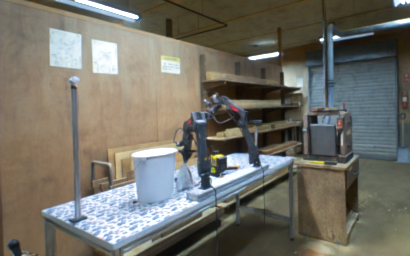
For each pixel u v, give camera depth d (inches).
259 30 223.18
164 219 49.36
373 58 240.50
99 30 91.31
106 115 92.94
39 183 76.04
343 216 97.47
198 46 133.29
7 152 70.16
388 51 231.50
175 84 120.06
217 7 168.81
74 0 119.84
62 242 80.75
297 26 215.78
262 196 154.51
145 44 106.94
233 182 69.64
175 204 56.97
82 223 48.88
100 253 84.59
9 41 70.85
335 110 105.87
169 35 186.23
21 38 73.04
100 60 91.40
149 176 57.83
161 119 113.11
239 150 159.90
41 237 76.25
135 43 103.09
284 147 183.99
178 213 52.29
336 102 264.73
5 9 70.24
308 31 231.61
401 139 235.11
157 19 186.88
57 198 79.81
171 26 187.90
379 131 242.20
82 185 85.87
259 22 201.99
